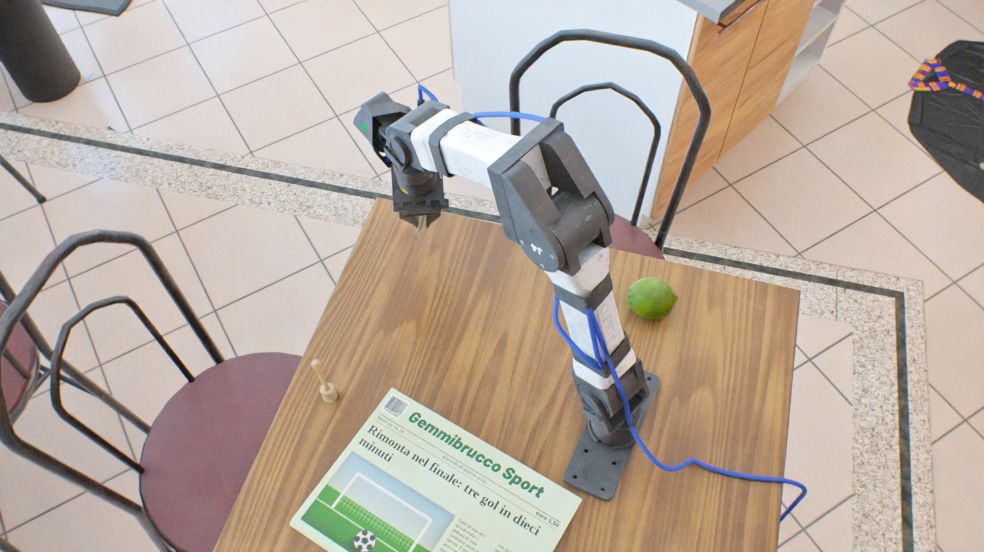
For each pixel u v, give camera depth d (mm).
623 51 1976
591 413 1045
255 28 2961
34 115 2733
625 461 1106
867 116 2669
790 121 2662
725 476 1103
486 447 1125
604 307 945
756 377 1184
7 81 2828
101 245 2253
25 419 1965
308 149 2627
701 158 2297
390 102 1077
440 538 1056
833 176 2530
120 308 2137
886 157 2570
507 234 910
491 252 1315
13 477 1885
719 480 1100
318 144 2638
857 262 2349
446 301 1265
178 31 2959
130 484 1871
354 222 2283
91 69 2854
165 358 2053
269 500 1094
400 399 1168
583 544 1055
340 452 1130
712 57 1901
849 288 2135
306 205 2320
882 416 1935
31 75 2660
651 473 1107
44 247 2252
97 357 2058
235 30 2957
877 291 2128
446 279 1288
